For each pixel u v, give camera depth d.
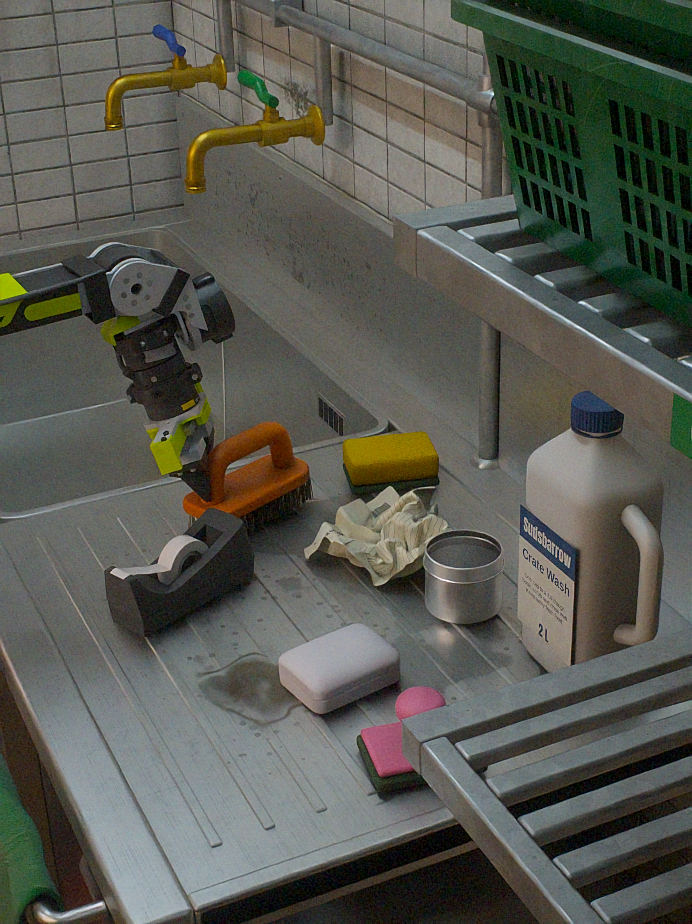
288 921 1.392
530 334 0.765
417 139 1.758
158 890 1.120
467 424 1.754
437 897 1.420
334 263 2.015
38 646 1.413
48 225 2.529
